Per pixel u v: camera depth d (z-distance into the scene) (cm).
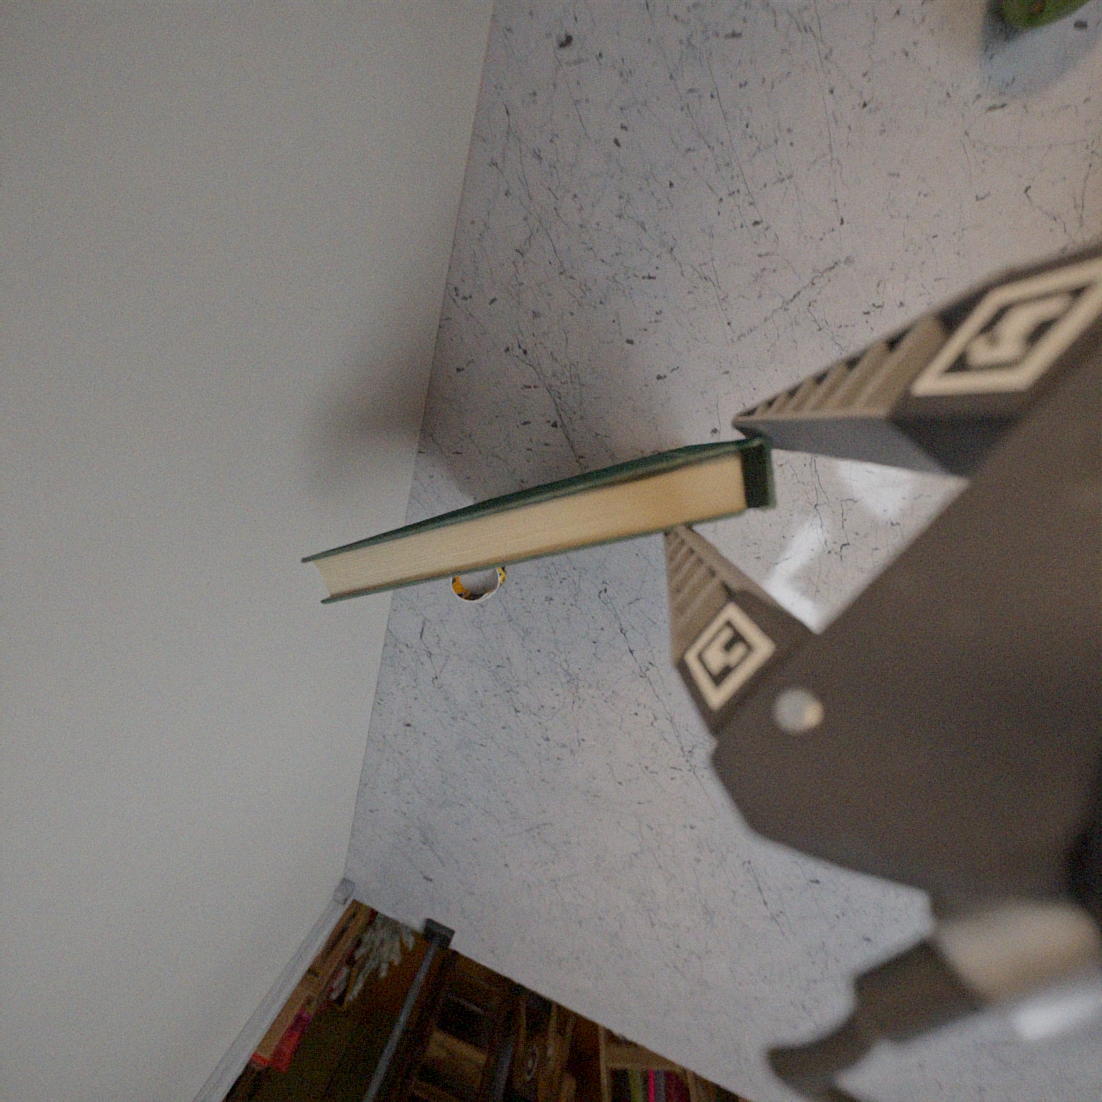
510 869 60.7
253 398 21.6
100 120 13.1
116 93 13.2
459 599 44.8
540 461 37.1
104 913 25.7
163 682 23.2
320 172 20.3
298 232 20.5
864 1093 61.3
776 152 26.3
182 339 17.6
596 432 35.1
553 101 27.8
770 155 26.4
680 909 55.4
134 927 28.6
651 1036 69.0
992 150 24.2
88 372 15.2
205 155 15.9
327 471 29.0
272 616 29.5
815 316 28.9
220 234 17.4
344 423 28.7
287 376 23.0
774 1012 59.0
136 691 21.9
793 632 6.8
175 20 13.8
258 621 28.4
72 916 23.6
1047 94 22.9
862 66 24.1
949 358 6.3
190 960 36.9
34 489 15.0
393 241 26.5
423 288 31.0
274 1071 271.4
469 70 26.9
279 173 18.6
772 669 6.8
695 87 26.0
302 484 27.3
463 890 65.6
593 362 33.2
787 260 28.1
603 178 28.7
